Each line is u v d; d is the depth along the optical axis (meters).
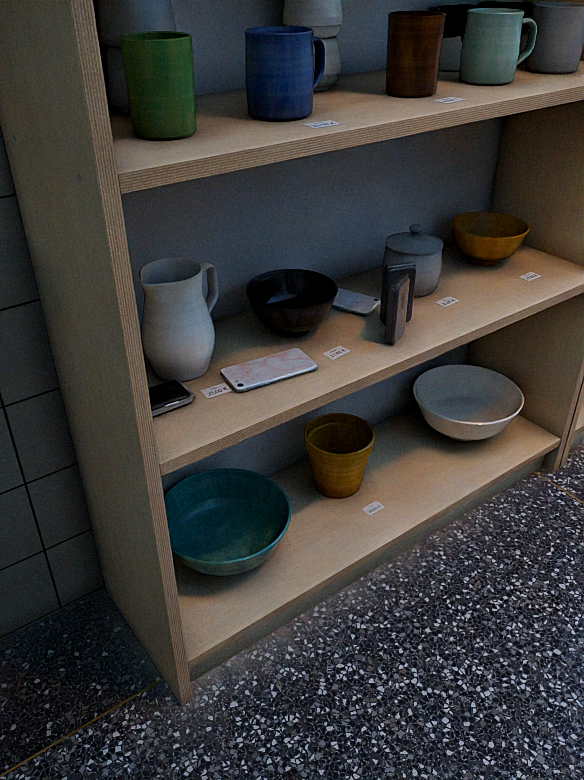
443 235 1.446
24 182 0.850
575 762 1.046
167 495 1.254
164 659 1.110
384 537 1.301
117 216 0.678
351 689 1.149
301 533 1.310
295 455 1.477
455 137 1.336
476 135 1.369
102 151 0.640
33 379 1.040
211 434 0.910
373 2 1.089
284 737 1.081
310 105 0.848
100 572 1.302
